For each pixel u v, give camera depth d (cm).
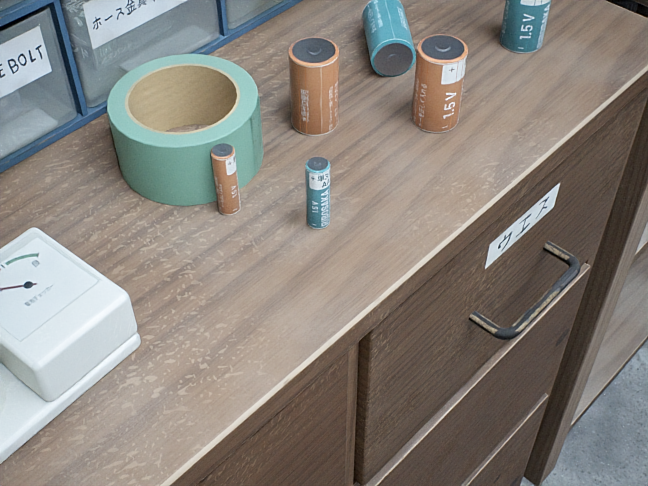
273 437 51.1
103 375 47.0
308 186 52.4
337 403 55.7
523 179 58.4
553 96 63.9
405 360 61.0
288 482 56.4
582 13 71.3
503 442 99.5
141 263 52.9
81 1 66.7
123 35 64.4
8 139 59.9
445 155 59.5
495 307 70.3
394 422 66.2
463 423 81.3
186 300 51.0
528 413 102.1
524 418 101.7
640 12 131.0
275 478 54.4
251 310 50.4
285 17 71.1
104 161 59.2
